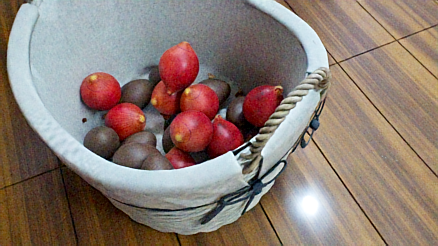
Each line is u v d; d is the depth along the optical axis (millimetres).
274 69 671
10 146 751
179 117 618
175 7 730
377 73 822
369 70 827
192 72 660
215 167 426
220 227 646
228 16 696
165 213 528
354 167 701
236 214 624
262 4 627
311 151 722
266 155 434
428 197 666
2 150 747
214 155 658
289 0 964
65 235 650
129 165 600
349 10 934
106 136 636
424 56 843
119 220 660
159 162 578
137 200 469
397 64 834
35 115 513
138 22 740
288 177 693
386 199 665
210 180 422
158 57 817
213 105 672
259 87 645
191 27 758
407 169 696
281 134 440
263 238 634
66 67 661
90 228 654
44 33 604
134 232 647
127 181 445
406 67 828
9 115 792
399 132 739
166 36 782
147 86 744
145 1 715
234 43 731
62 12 626
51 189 697
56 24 623
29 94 529
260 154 417
